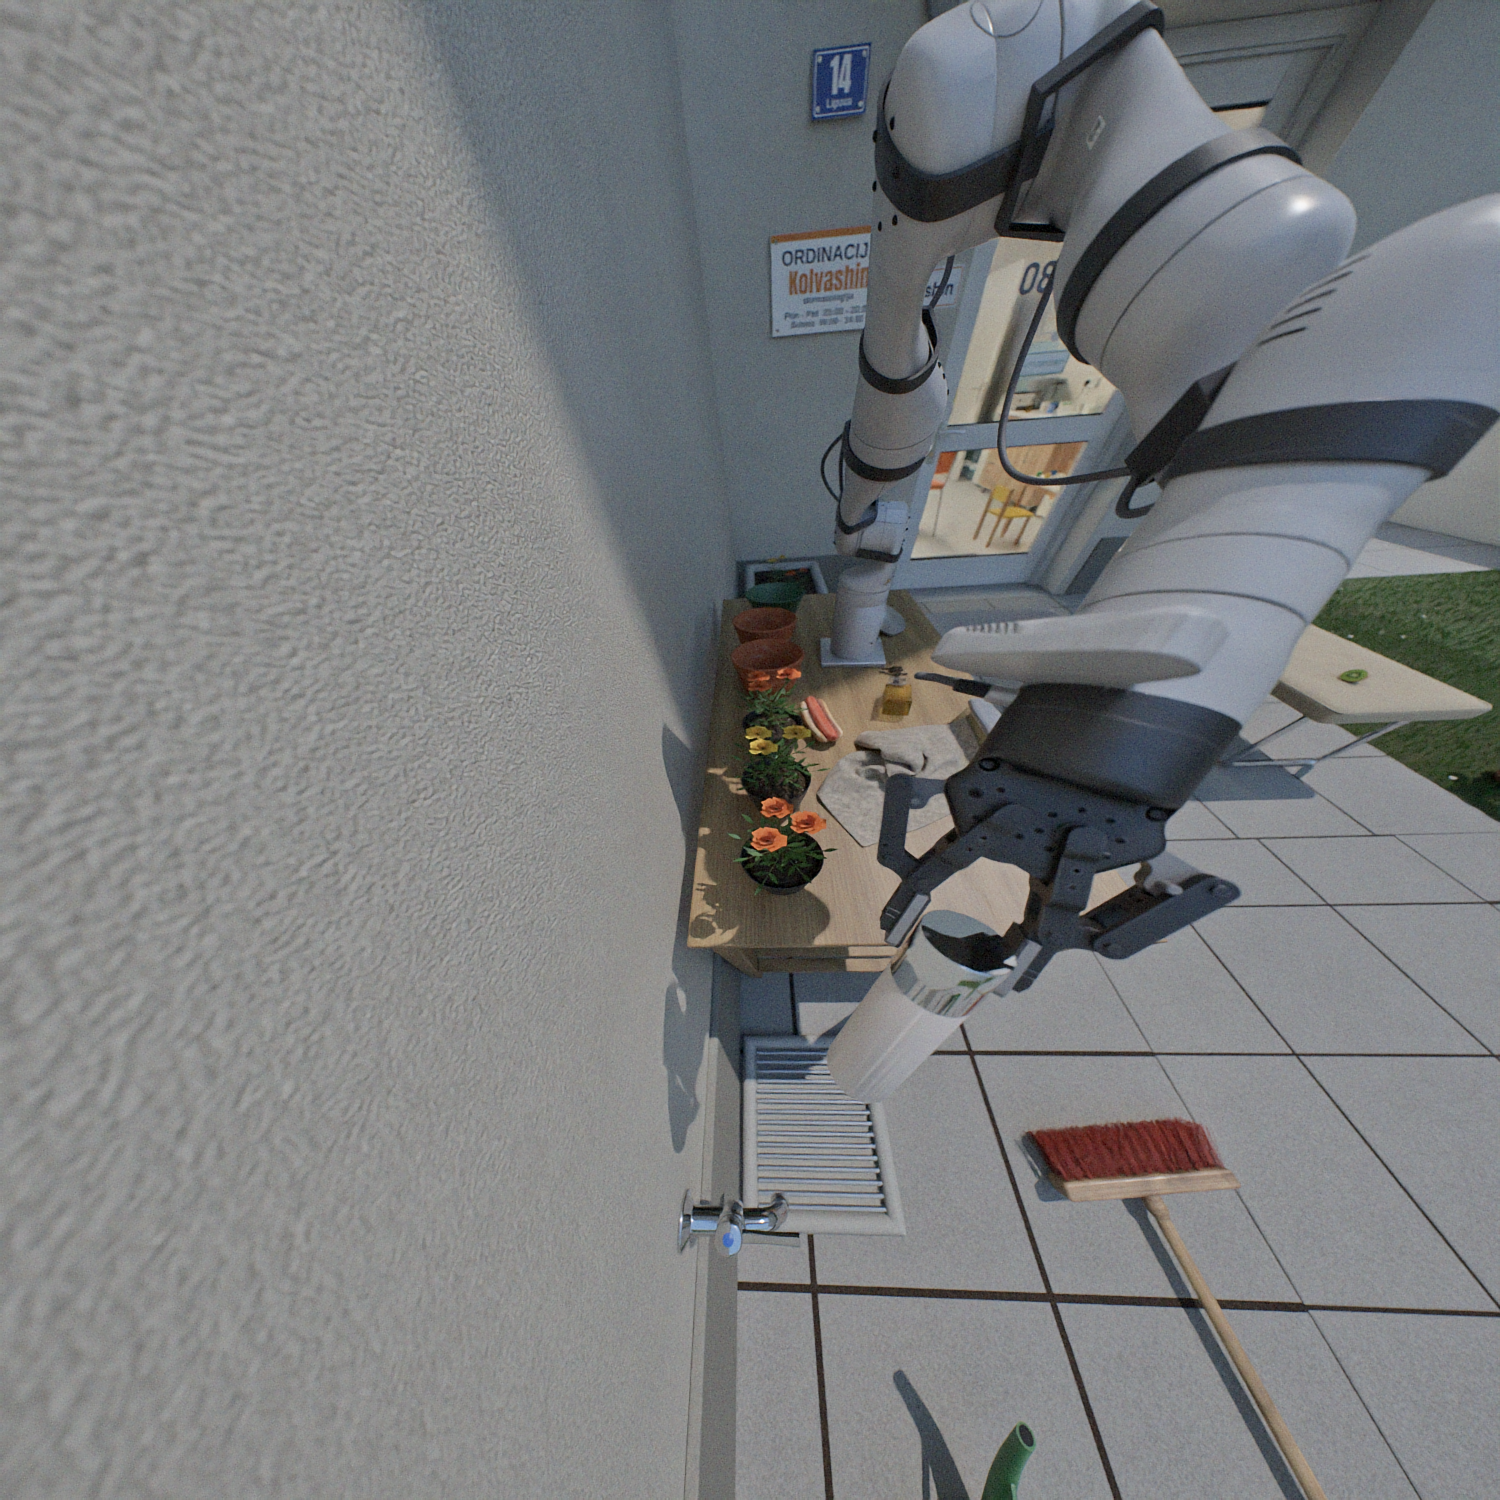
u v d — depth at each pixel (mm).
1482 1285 684
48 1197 75
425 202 182
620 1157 319
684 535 778
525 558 242
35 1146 74
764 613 859
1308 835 1305
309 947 119
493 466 218
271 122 123
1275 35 1230
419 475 169
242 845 106
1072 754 152
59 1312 75
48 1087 76
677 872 556
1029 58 199
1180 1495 575
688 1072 545
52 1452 74
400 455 161
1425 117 1247
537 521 258
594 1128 281
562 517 292
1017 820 171
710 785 627
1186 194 159
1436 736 1574
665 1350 390
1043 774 165
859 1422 631
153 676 92
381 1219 134
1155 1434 609
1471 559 2669
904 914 193
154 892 90
